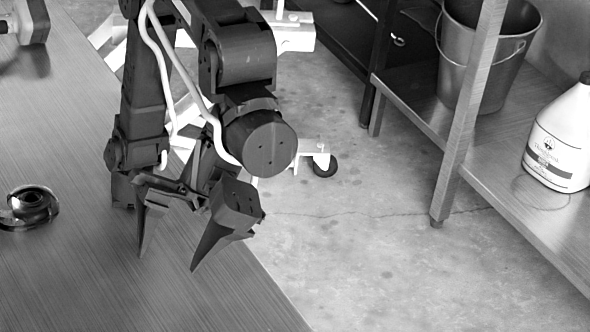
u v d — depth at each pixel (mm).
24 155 1725
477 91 2674
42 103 1827
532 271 2865
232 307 1493
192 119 2967
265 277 1537
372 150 3225
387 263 2874
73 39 1973
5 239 1582
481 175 2785
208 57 1134
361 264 2869
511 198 2721
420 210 3033
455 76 2954
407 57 3292
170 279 1530
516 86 3120
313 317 2727
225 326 1467
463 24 3043
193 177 1202
